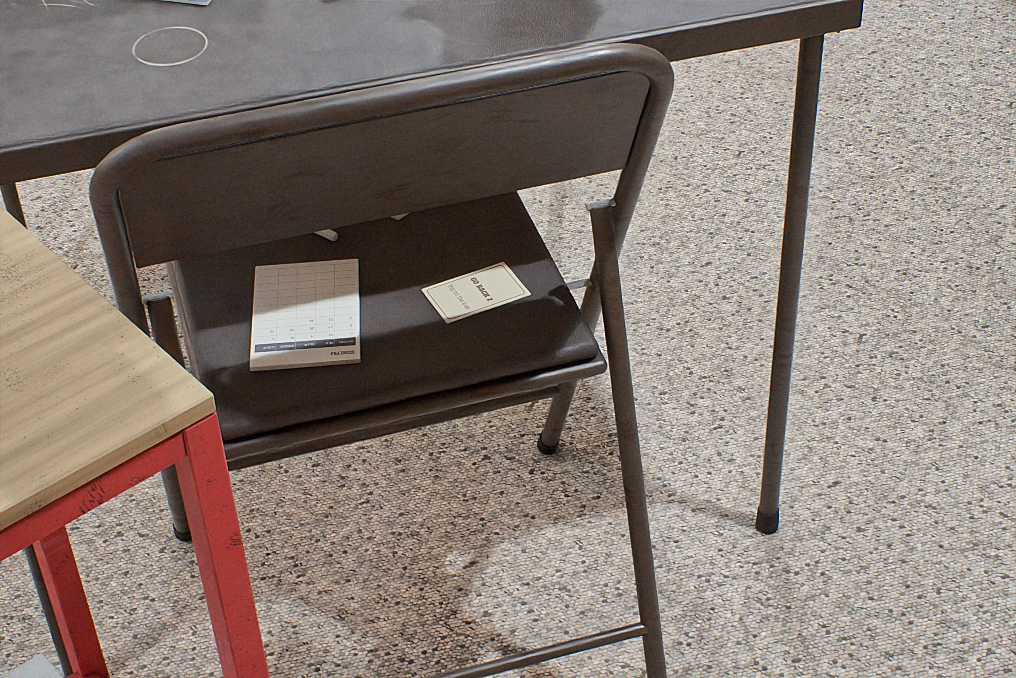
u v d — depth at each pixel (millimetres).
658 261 2386
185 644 1890
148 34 1502
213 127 1245
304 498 2056
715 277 2355
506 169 1426
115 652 1885
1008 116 2634
